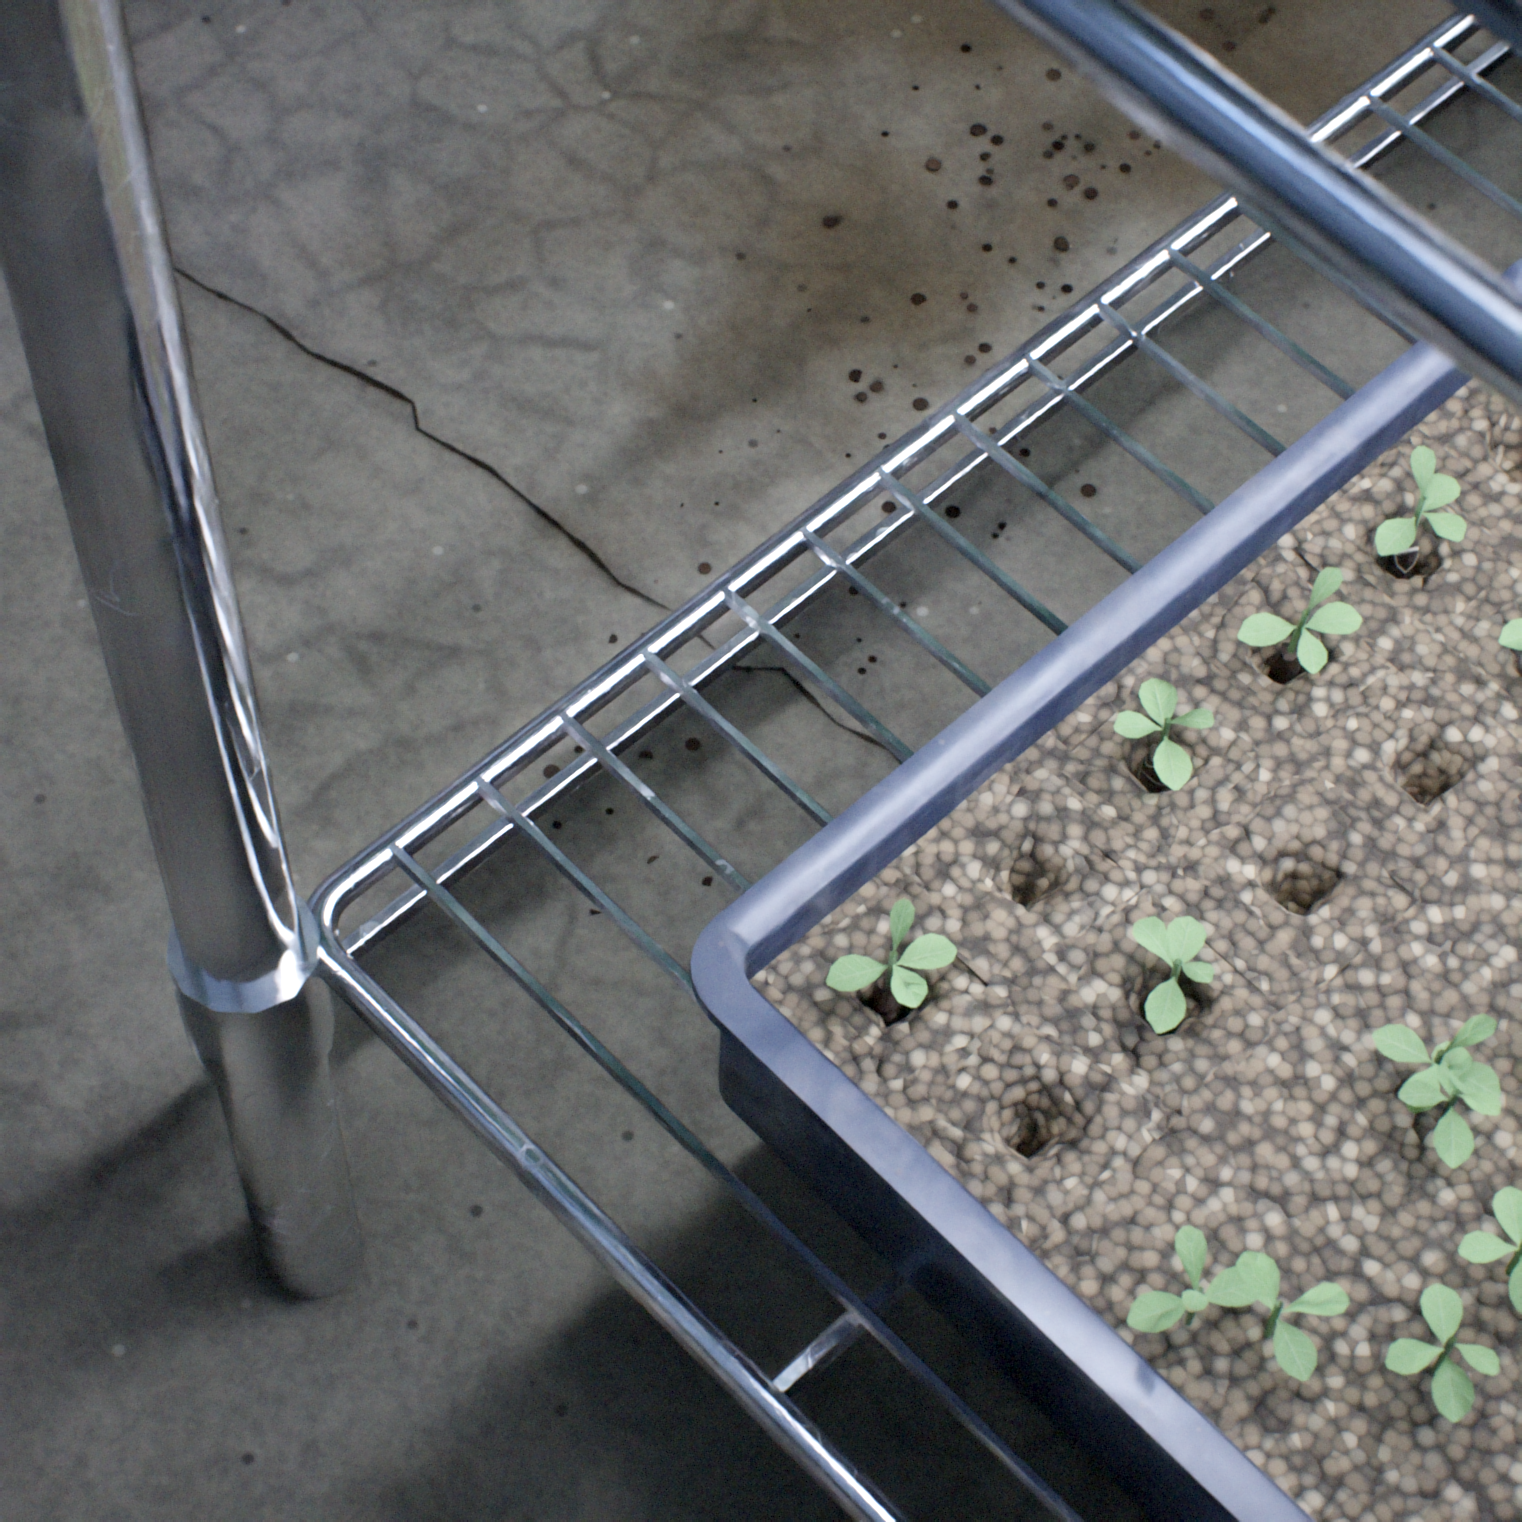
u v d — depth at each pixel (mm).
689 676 762
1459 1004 646
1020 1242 606
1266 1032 641
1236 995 645
